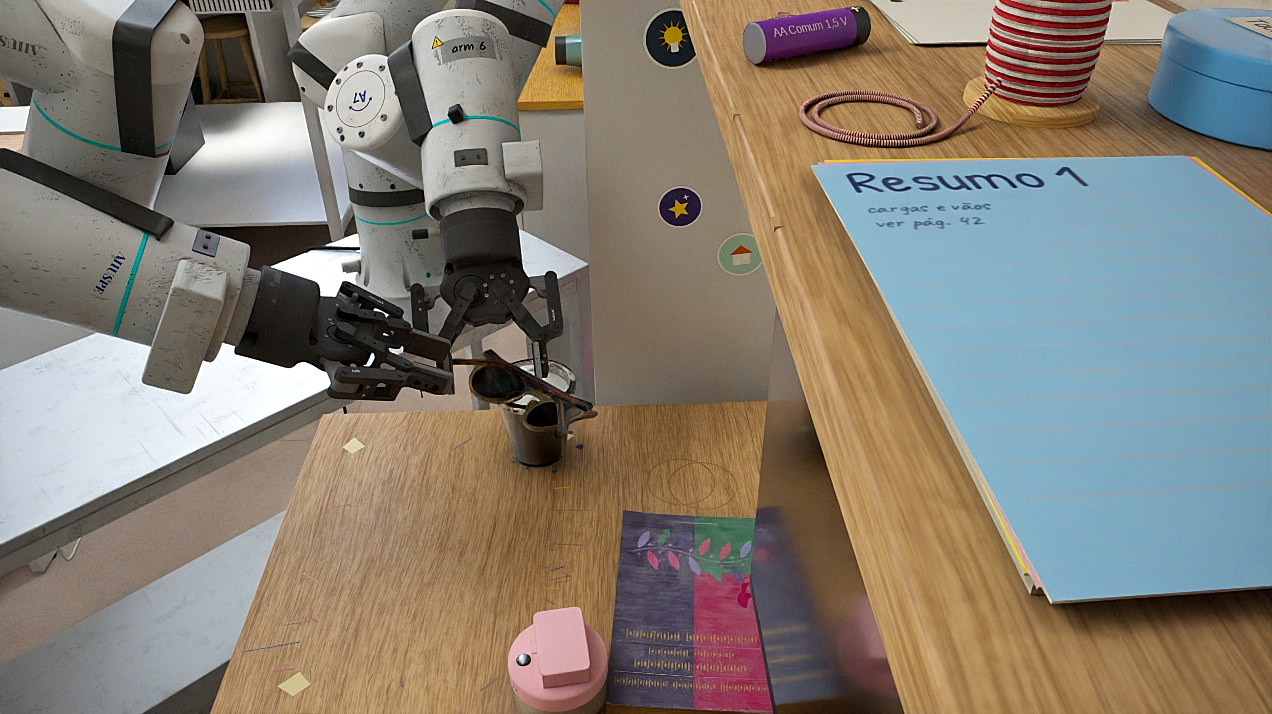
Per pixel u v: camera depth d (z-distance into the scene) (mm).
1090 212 219
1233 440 149
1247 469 143
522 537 903
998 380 163
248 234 3065
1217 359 168
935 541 138
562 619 732
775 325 471
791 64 330
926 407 165
